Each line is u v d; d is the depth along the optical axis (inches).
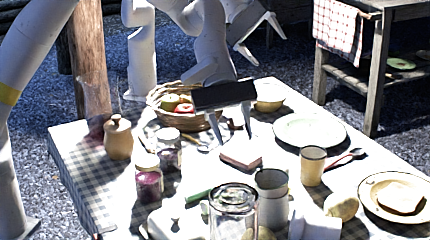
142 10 66.70
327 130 63.49
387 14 107.61
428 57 136.53
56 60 169.85
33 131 126.48
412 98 141.72
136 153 59.58
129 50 69.73
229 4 51.21
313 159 51.54
